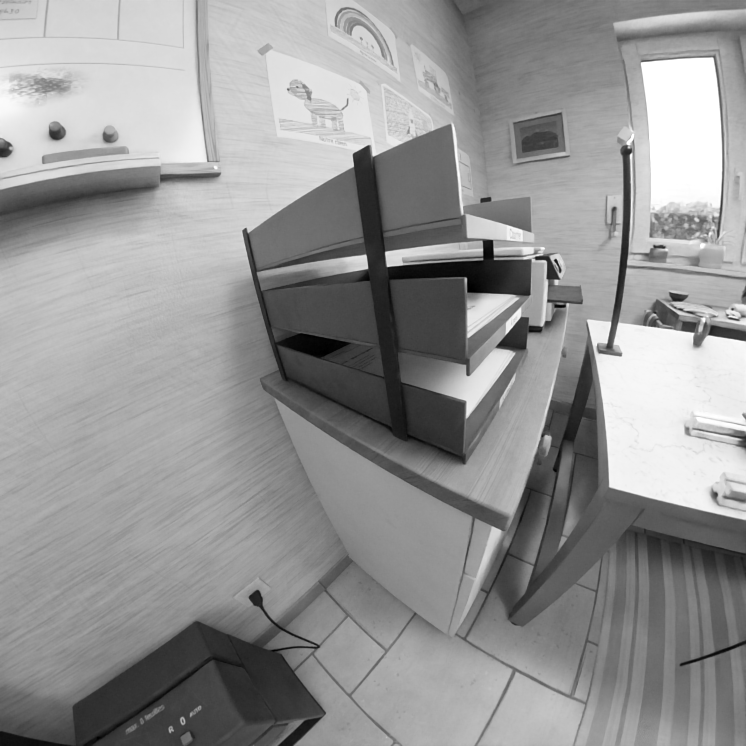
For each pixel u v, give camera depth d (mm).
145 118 193
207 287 344
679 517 164
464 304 144
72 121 125
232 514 423
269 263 288
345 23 362
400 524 293
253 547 466
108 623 199
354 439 249
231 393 406
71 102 113
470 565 229
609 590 492
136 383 279
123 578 242
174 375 324
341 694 377
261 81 300
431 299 158
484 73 882
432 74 657
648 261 895
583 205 928
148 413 296
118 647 198
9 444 134
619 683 256
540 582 383
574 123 776
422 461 208
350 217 174
